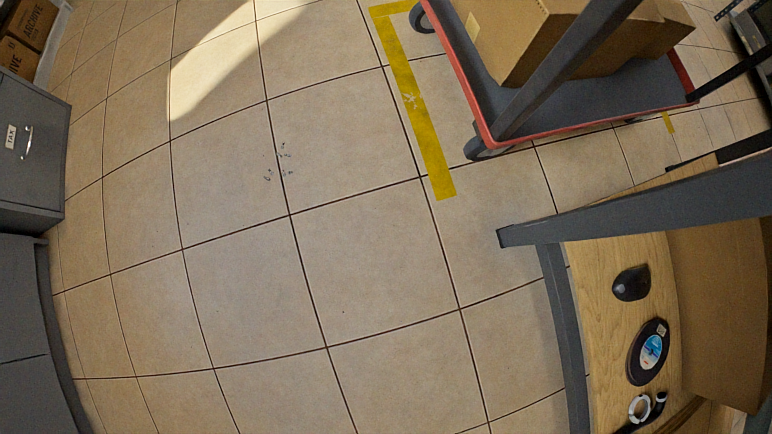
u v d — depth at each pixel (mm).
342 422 576
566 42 209
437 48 686
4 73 345
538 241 453
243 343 598
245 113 666
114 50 715
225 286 614
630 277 394
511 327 601
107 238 629
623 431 359
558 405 573
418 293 612
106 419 555
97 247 625
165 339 596
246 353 595
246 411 577
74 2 790
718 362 286
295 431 572
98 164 657
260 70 681
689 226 166
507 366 590
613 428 378
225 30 703
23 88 440
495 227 629
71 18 769
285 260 622
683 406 373
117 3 754
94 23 746
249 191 641
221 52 692
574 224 344
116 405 565
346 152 651
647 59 486
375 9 703
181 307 607
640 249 421
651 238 424
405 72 675
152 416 566
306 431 572
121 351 589
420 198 637
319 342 600
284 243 626
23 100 448
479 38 449
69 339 587
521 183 641
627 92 471
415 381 588
